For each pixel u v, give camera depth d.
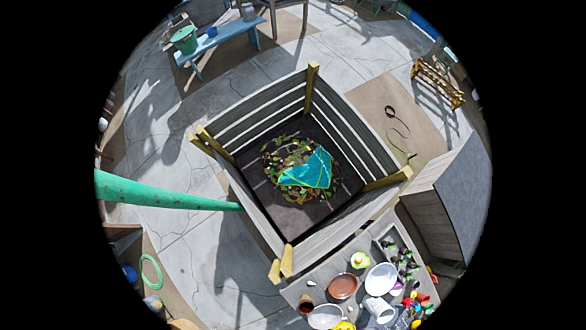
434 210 0.997
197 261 1.296
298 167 1.064
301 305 0.552
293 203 1.145
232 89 1.718
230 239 1.358
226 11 2.257
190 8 1.616
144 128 1.628
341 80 1.750
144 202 0.263
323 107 1.079
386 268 0.604
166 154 1.540
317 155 1.123
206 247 1.333
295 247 1.090
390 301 0.591
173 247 1.316
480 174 0.776
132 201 0.228
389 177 0.839
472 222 0.757
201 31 2.087
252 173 1.192
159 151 1.550
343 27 2.052
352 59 1.848
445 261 1.115
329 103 1.005
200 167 1.507
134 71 1.963
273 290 1.253
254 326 1.146
